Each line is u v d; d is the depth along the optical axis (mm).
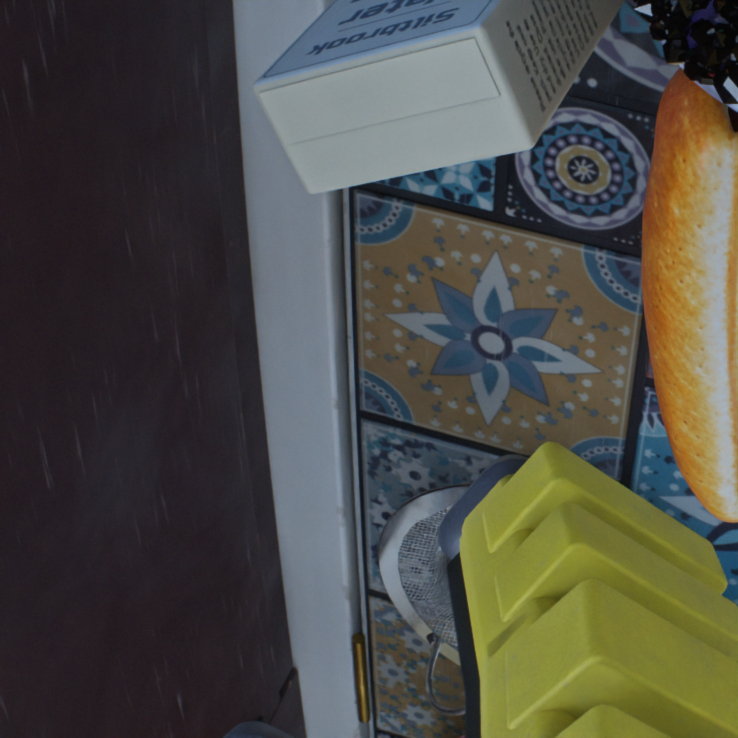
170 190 395
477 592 135
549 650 118
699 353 384
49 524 369
